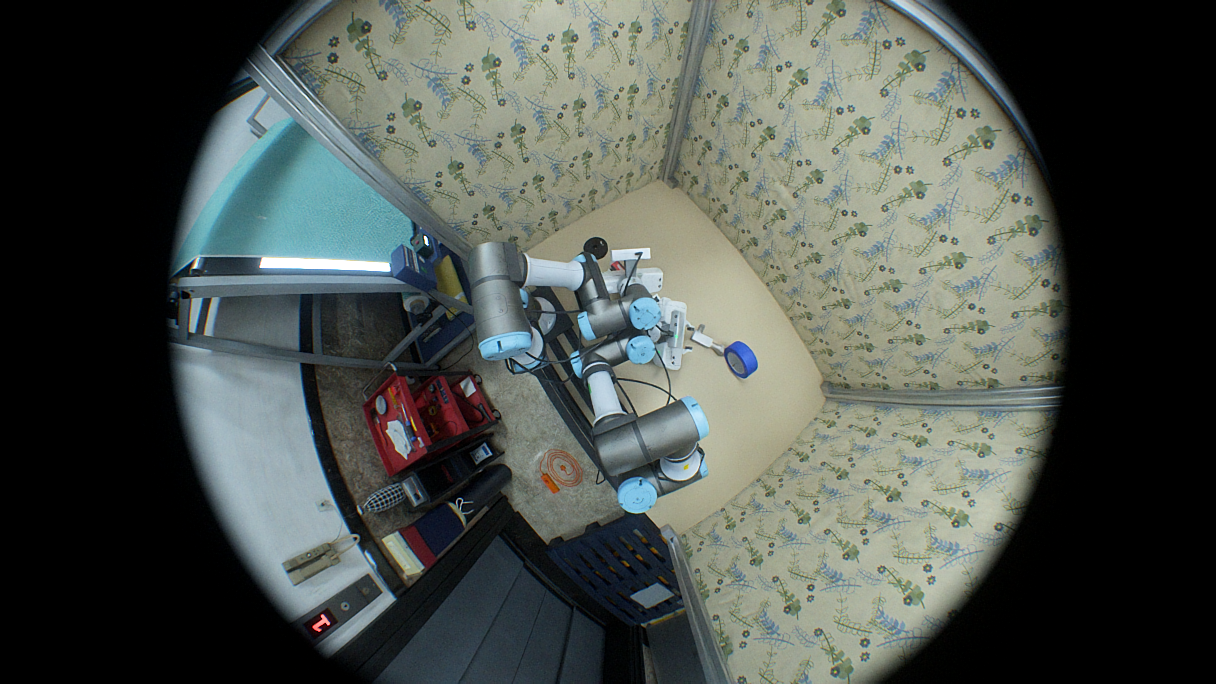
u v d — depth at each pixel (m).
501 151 0.396
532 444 1.353
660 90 0.446
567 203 0.696
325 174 0.419
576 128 0.454
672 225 0.804
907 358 0.295
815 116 0.256
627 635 0.721
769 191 0.500
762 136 0.402
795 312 0.664
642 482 0.394
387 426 0.688
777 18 0.144
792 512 0.360
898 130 0.129
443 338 1.355
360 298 0.972
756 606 0.180
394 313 1.288
